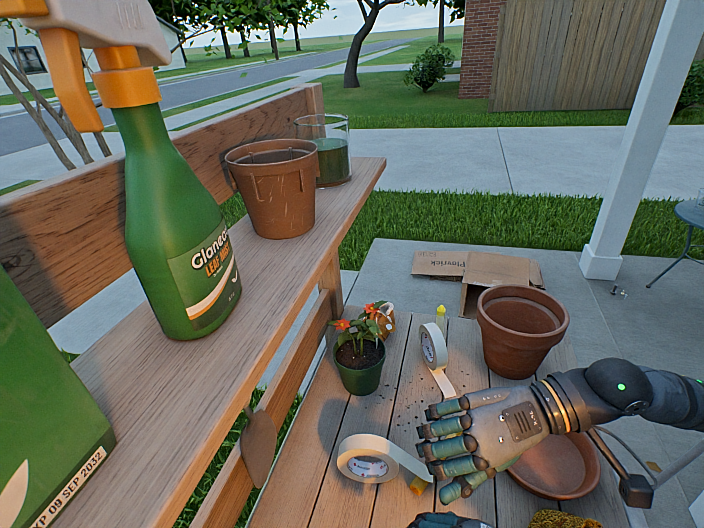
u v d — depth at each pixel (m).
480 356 0.769
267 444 0.539
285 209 0.389
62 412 0.176
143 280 0.251
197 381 0.246
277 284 0.337
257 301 0.317
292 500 0.555
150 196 0.231
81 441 0.187
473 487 0.397
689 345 1.906
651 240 2.758
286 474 0.589
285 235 0.409
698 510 1.236
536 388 0.420
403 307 2.331
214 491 0.487
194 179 0.261
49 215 0.249
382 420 0.659
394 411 0.673
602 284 2.386
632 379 0.389
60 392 0.174
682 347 1.898
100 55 0.203
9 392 0.153
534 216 3.119
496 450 0.387
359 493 0.557
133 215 0.234
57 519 0.179
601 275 2.411
